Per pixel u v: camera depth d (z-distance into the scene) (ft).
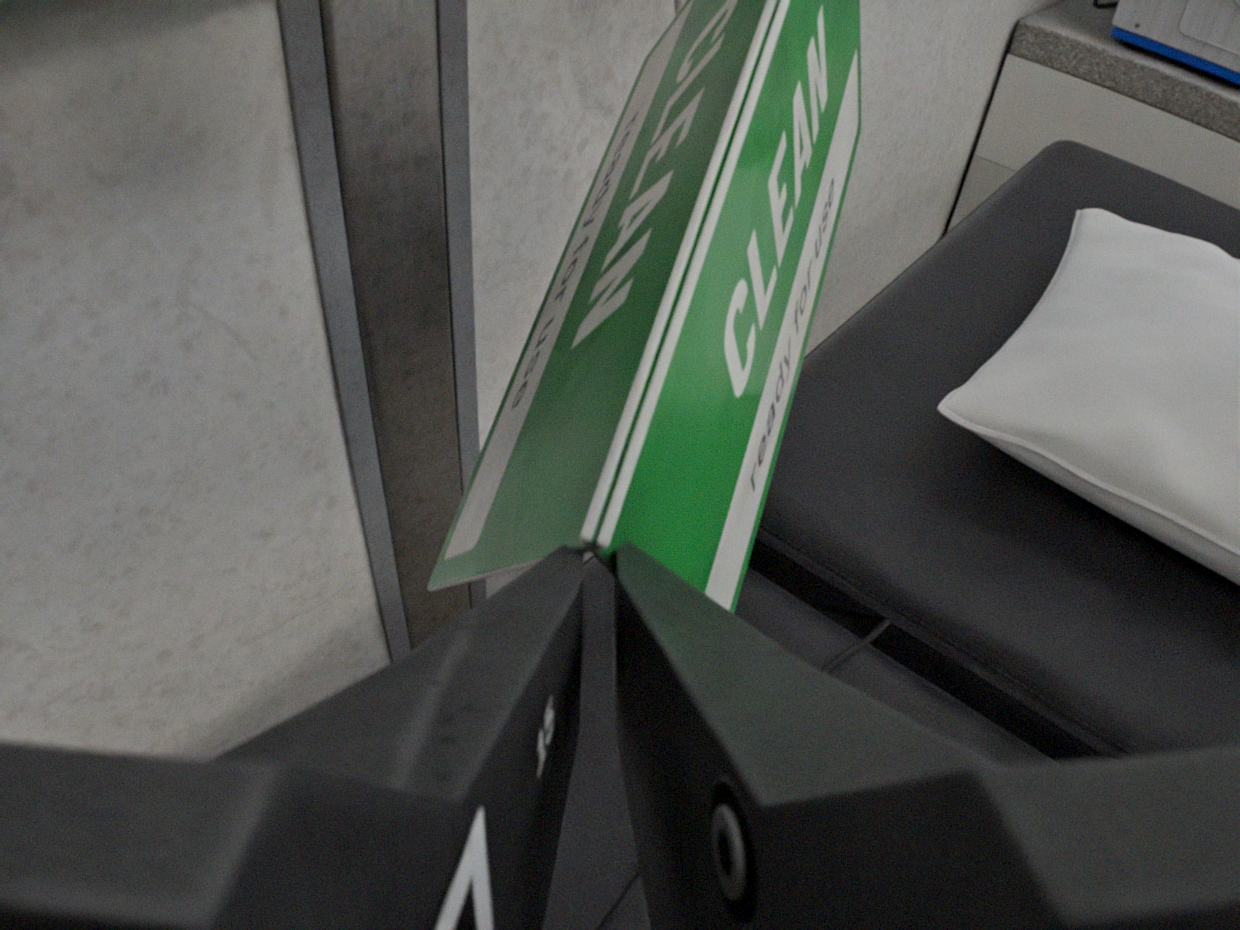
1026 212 2.172
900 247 3.066
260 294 0.985
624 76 1.320
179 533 1.060
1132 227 1.724
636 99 0.648
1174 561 1.268
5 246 0.713
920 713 1.093
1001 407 1.248
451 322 1.286
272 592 1.265
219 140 0.841
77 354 0.828
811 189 0.536
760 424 0.522
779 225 0.464
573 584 0.265
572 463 0.352
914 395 1.522
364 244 1.060
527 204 1.296
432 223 1.137
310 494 1.230
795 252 0.524
